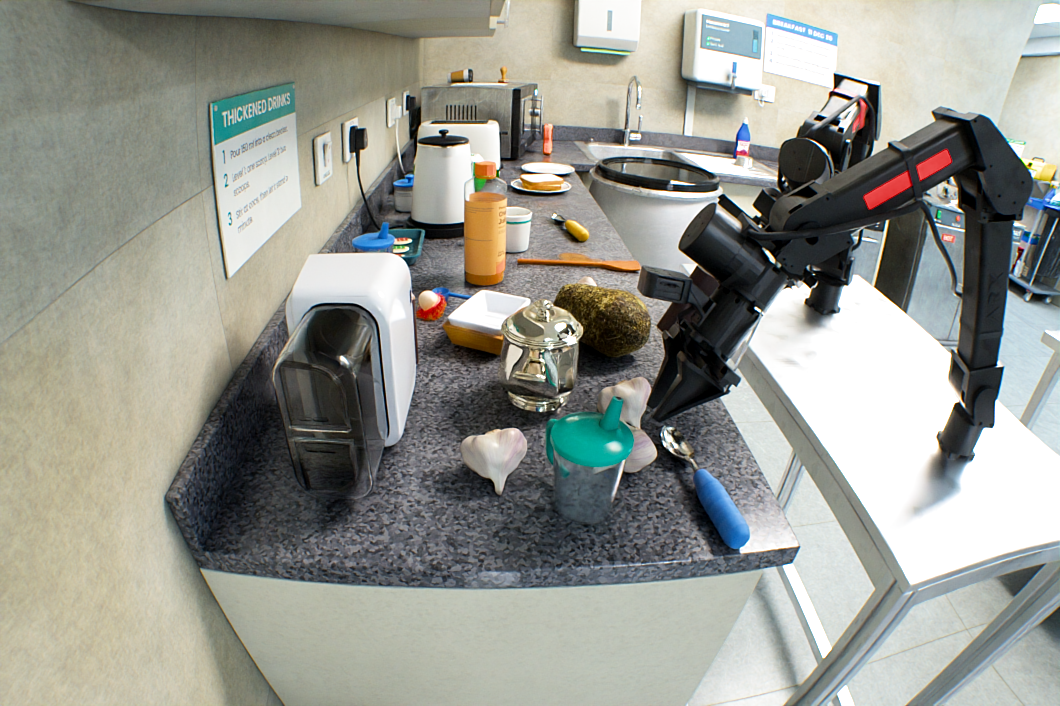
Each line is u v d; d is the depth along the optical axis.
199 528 0.487
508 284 1.070
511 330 0.685
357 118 1.187
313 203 0.948
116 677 0.312
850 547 1.629
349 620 0.546
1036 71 3.954
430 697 0.645
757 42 2.209
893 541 0.481
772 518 0.563
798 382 0.746
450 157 1.219
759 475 0.624
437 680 0.619
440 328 0.910
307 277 0.573
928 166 0.434
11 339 0.244
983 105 2.476
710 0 2.282
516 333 0.680
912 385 0.748
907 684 1.131
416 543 0.530
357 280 0.566
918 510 0.516
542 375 0.662
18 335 0.251
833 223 0.488
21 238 0.247
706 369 0.542
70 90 0.270
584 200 1.635
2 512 0.230
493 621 0.551
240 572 0.504
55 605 0.263
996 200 0.412
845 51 2.380
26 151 0.241
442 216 1.274
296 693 0.649
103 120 0.316
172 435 0.480
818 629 1.218
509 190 1.707
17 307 0.249
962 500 0.521
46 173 0.262
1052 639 1.181
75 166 0.293
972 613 1.296
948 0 2.169
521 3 2.296
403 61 1.839
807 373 0.768
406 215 1.454
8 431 0.240
